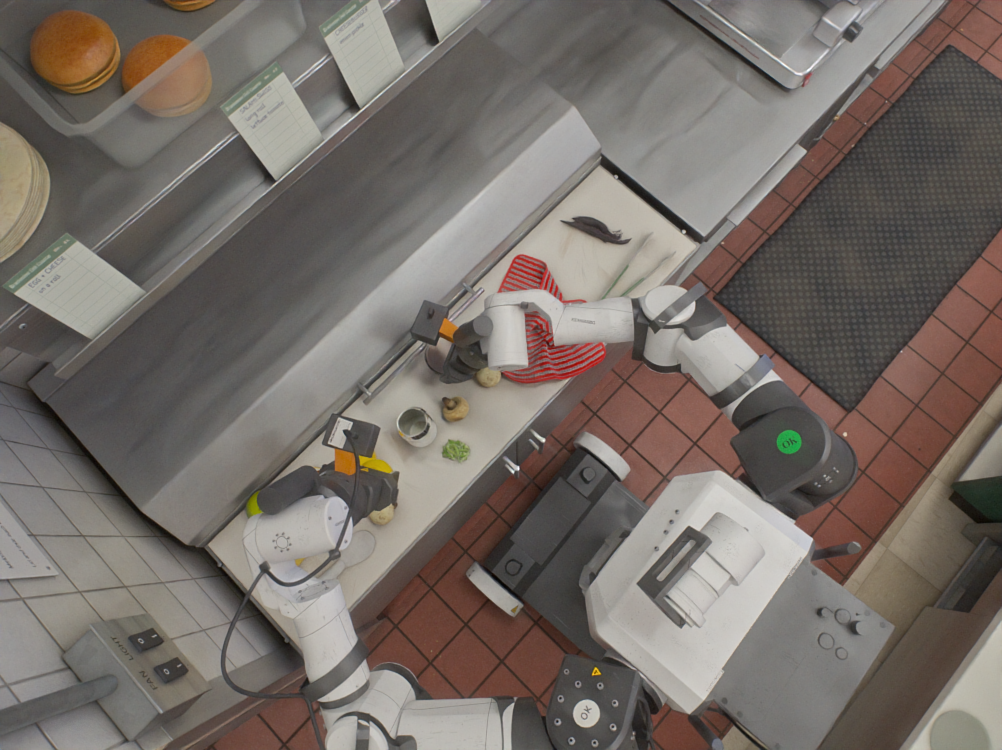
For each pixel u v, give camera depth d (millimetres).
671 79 1557
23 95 795
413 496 1308
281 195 1354
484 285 1424
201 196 805
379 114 1402
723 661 752
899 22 1598
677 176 1490
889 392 2276
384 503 984
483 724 772
